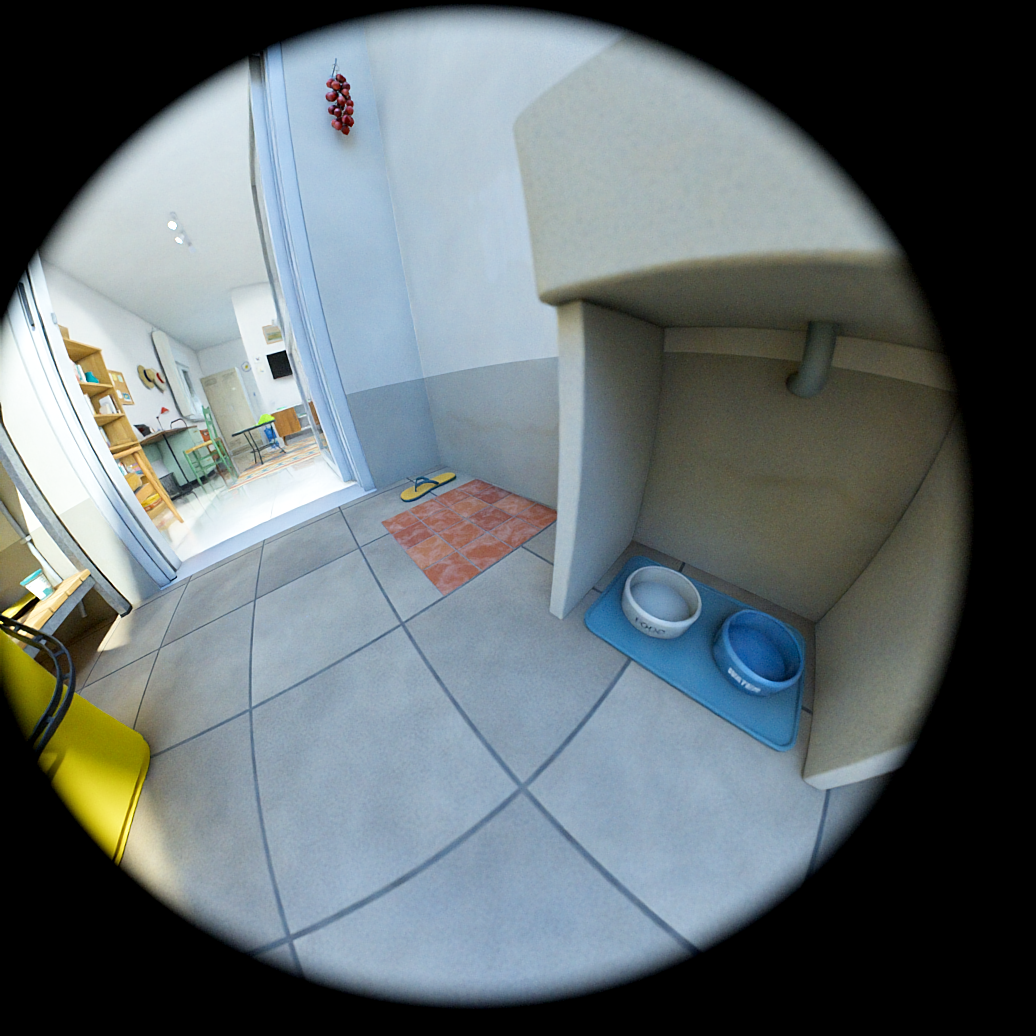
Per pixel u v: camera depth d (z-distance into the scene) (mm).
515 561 553
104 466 433
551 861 132
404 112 343
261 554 722
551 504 727
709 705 218
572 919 80
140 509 572
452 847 155
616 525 409
